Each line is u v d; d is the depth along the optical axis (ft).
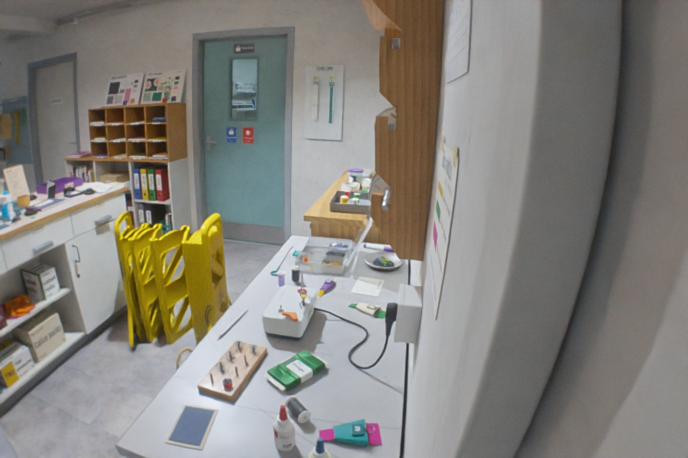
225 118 11.549
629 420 0.201
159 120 10.773
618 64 0.245
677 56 0.178
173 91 11.026
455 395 0.462
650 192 0.220
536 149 0.280
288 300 3.031
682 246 0.180
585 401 0.272
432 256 1.798
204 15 10.365
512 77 0.334
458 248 1.104
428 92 2.154
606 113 0.258
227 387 2.192
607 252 0.279
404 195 2.372
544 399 0.359
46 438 4.225
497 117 0.721
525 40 0.289
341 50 10.085
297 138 11.089
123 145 11.887
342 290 3.634
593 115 0.261
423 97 2.169
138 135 11.499
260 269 10.733
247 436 1.891
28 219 5.113
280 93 11.017
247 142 11.665
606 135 0.263
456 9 1.359
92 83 11.709
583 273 0.304
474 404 0.367
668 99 0.194
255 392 2.244
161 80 11.114
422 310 2.102
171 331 7.040
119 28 10.909
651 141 0.219
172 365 6.463
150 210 11.645
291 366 2.433
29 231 5.034
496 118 0.730
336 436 1.894
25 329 5.243
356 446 1.873
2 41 11.872
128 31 10.896
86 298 6.493
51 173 13.592
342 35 9.947
